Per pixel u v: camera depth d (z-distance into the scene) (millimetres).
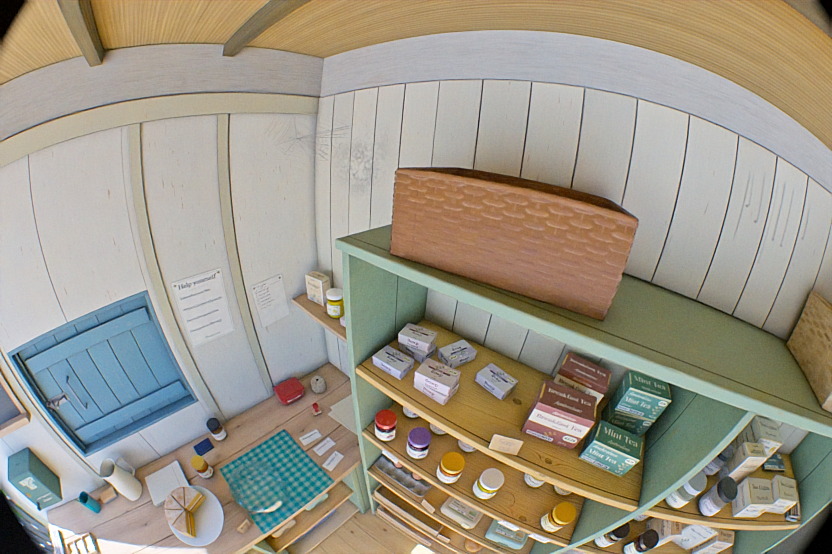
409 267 436
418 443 677
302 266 1143
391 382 630
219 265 815
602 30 340
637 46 331
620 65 374
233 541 462
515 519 522
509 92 537
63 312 311
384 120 765
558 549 439
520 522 511
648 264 465
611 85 406
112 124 344
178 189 613
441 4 414
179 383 755
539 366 693
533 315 334
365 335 661
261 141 802
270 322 1070
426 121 688
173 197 606
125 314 545
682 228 398
